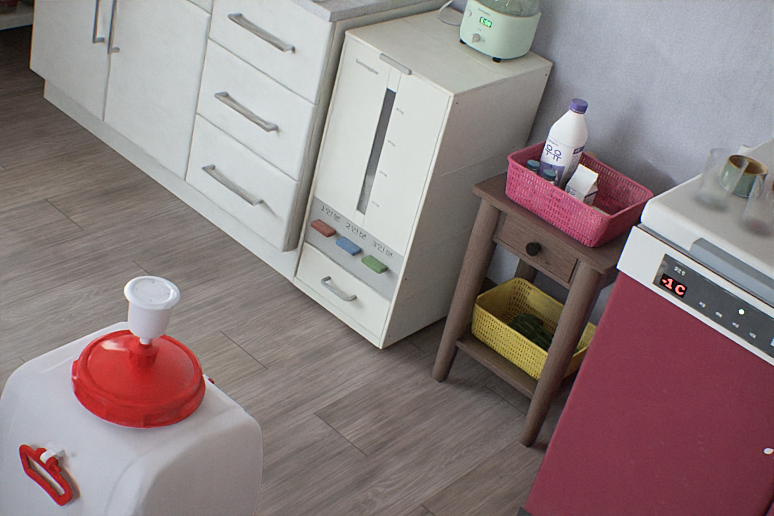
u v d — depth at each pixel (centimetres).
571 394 254.1
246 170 335.0
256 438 223.9
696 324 228.6
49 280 322.8
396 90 295.7
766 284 212.8
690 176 298.8
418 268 317.2
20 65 418.7
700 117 292.4
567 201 277.2
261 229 338.1
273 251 348.2
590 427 252.9
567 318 287.2
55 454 212.4
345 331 333.0
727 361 226.5
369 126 305.2
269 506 272.3
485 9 299.9
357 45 299.9
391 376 321.0
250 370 310.2
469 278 304.3
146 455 208.2
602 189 294.5
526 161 293.5
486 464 300.2
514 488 295.2
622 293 237.8
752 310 219.0
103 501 208.4
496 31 300.1
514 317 329.7
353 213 318.1
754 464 229.1
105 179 370.2
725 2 279.8
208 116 339.2
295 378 311.5
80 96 377.5
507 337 309.3
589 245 279.4
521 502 291.6
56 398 215.8
